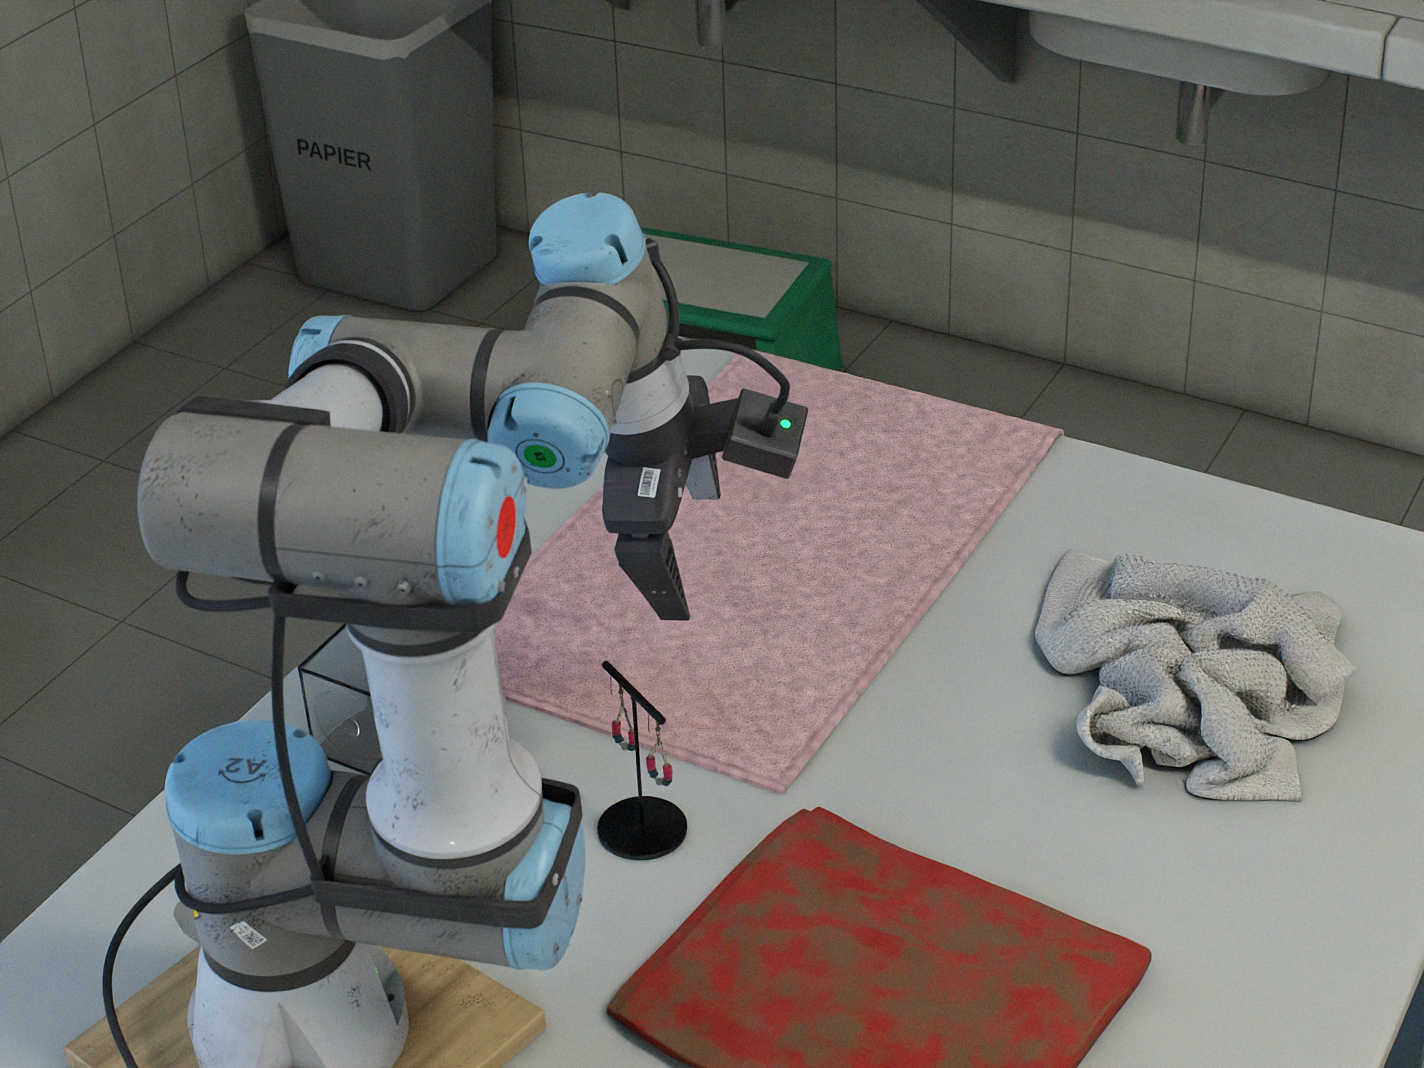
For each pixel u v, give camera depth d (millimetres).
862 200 3608
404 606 1037
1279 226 3258
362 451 1031
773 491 1781
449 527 1010
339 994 1252
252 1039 1246
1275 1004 1327
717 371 1939
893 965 1349
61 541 3273
